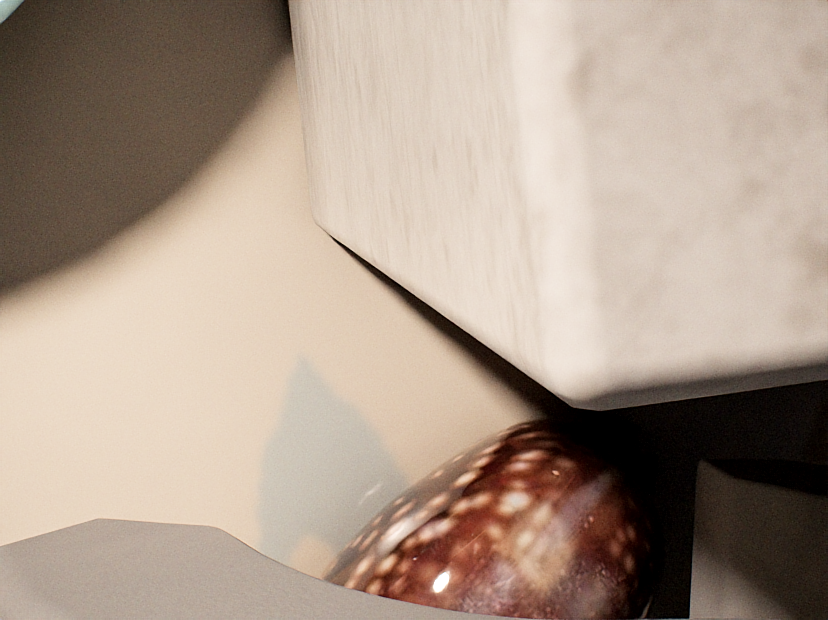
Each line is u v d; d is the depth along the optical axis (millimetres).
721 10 81
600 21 80
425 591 217
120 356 237
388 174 139
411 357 243
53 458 237
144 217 235
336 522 244
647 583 227
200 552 157
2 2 205
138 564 156
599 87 81
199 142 235
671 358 83
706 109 82
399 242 138
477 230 99
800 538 174
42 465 237
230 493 242
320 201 217
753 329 83
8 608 149
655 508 235
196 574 148
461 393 245
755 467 198
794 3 82
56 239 234
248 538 243
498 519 220
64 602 143
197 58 234
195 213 236
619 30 80
